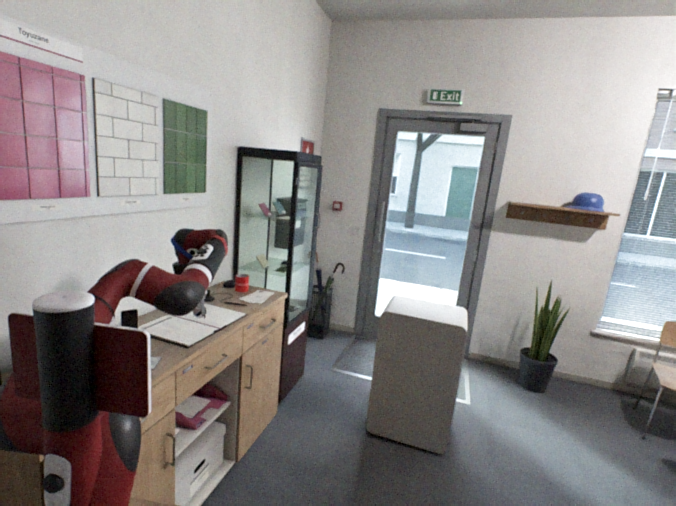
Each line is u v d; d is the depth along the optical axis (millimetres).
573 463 2480
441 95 3426
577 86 3150
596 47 3065
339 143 3825
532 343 3308
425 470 2297
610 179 3200
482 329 3741
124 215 1687
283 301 2370
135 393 656
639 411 3169
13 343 664
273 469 2192
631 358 3371
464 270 3689
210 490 1896
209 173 2186
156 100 1725
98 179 1510
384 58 3555
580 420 2961
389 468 2285
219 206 2360
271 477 2134
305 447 2389
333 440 2476
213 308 2002
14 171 1219
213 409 1937
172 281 1066
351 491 2093
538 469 2396
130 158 1643
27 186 1263
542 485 2269
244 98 2439
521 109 3300
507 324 3662
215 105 2172
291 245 2465
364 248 3931
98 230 1574
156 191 1810
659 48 2950
